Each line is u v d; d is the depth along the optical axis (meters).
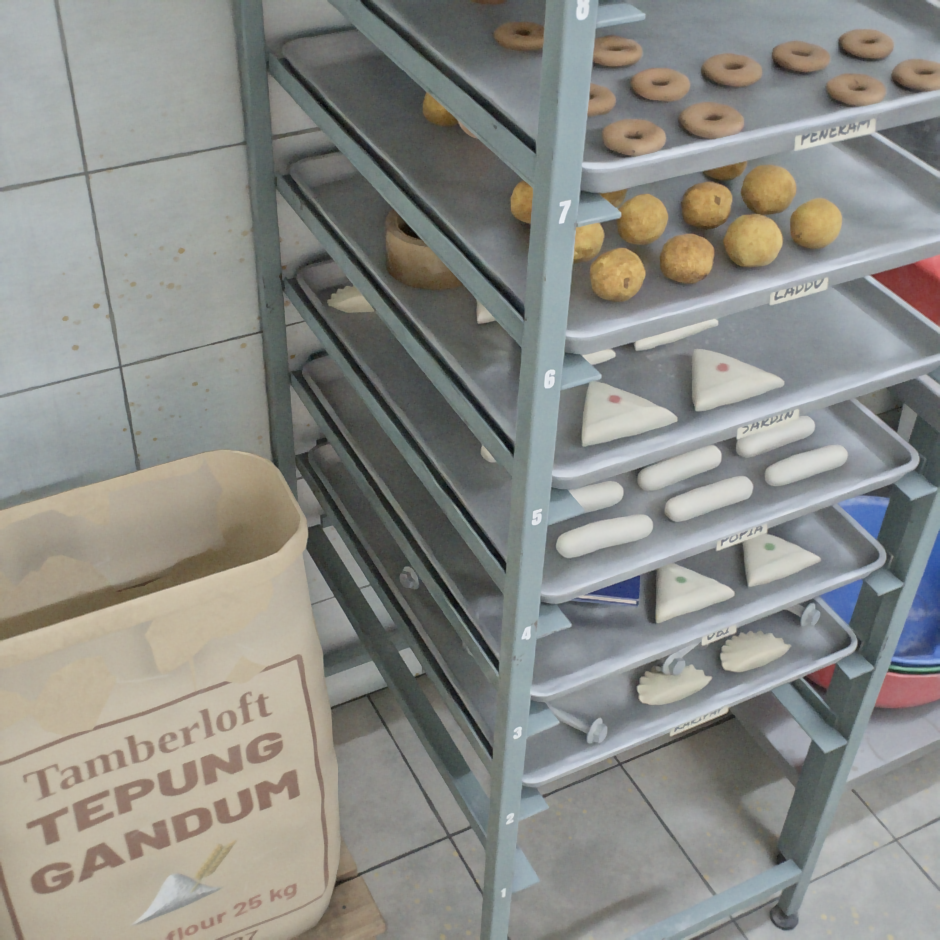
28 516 1.278
